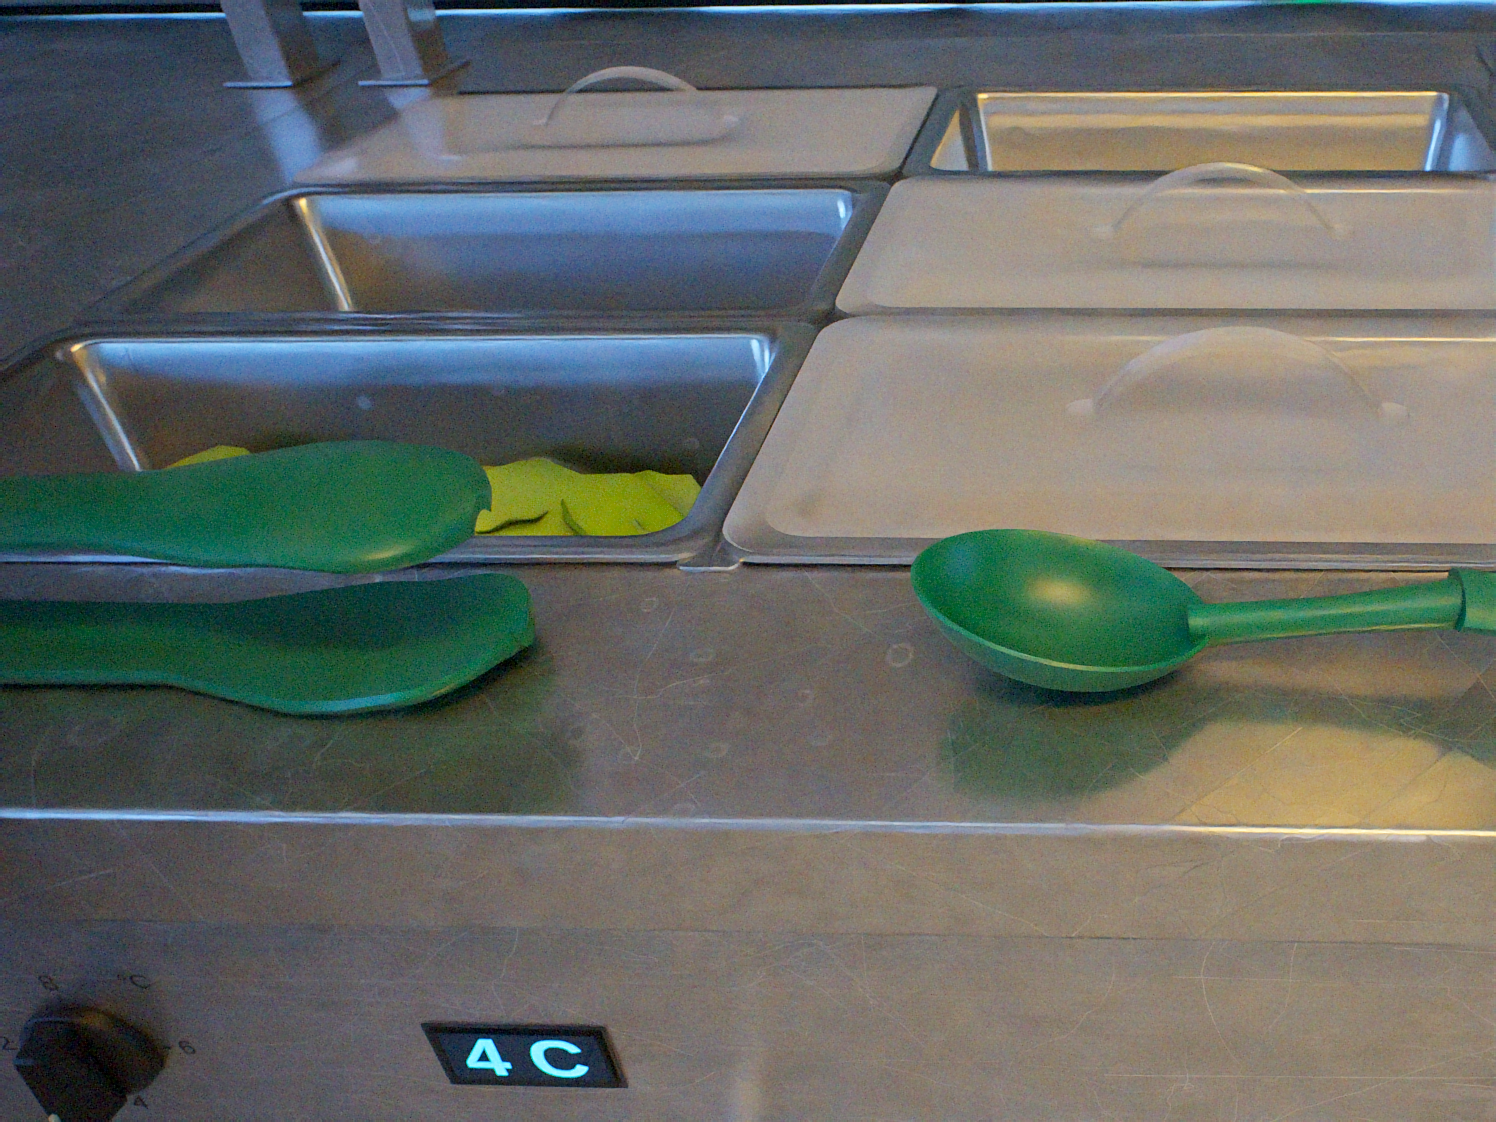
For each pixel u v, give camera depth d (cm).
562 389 55.0
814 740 34.3
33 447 52.9
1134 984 38.8
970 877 32.7
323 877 33.7
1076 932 33.8
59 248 63.8
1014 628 36.6
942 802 32.4
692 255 69.4
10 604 38.5
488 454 56.6
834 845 32.2
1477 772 32.9
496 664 37.1
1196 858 32.0
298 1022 41.5
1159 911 33.2
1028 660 32.7
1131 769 33.2
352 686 35.4
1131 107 81.3
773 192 67.7
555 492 54.0
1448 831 31.3
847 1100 42.8
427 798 32.8
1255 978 38.4
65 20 103.6
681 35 95.8
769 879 33.1
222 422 56.4
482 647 36.0
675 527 41.8
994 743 34.1
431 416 55.8
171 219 66.8
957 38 93.8
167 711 35.7
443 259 70.1
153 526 32.9
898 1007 39.8
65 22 103.0
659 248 69.3
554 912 34.1
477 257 70.0
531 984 39.9
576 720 35.1
